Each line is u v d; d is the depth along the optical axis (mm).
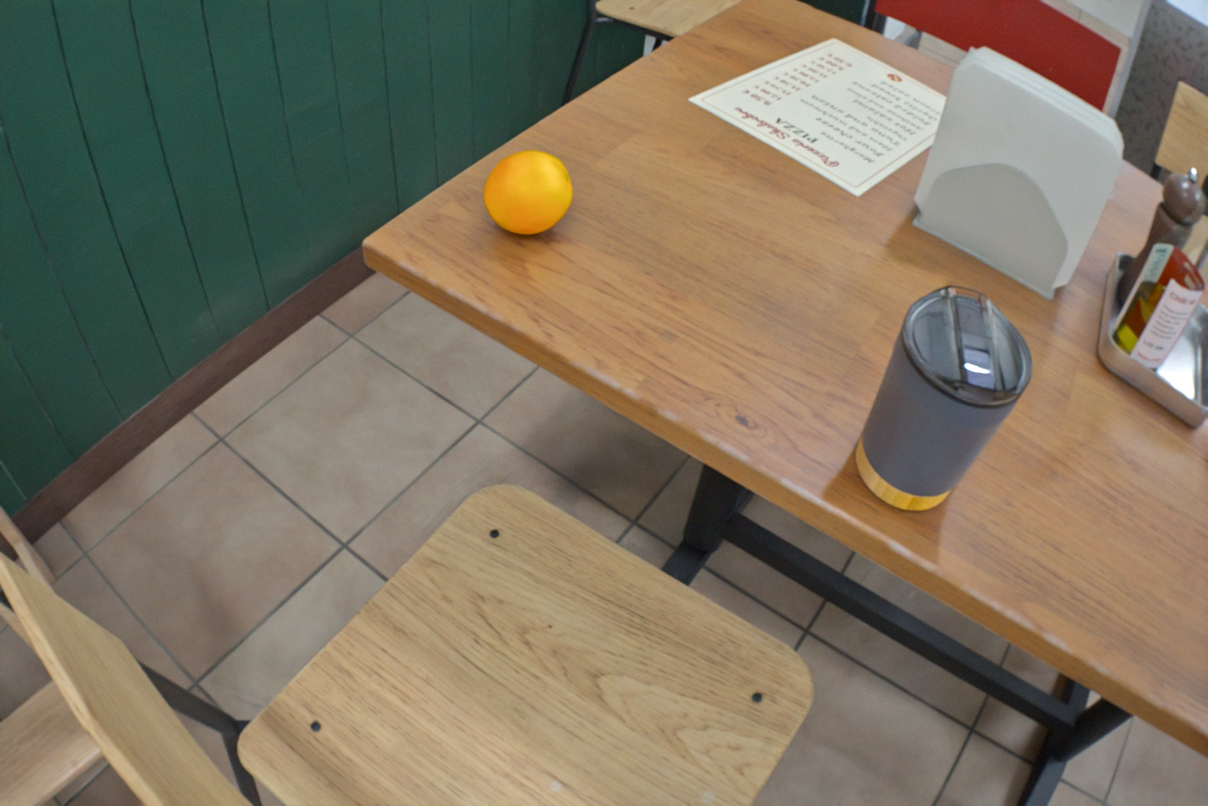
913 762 1073
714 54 911
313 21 1281
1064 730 964
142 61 1054
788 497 522
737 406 558
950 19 1243
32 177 989
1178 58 1214
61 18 896
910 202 730
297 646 1198
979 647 1199
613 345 593
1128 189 799
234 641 1196
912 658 1194
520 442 1475
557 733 688
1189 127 1007
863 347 599
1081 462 527
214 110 1214
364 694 706
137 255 1226
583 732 689
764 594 1280
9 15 820
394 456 1446
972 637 1212
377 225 1695
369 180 1606
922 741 1095
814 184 739
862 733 1113
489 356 1611
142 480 1388
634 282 638
